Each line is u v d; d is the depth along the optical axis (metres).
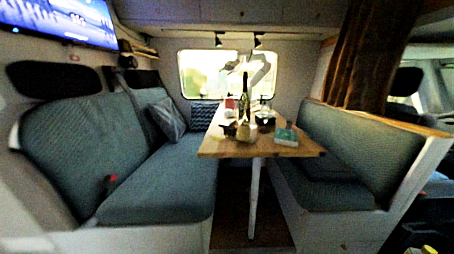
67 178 0.502
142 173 0.734
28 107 0.439
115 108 0.722
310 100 1.323
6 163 0.399
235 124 0.772
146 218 0.540
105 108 0.666
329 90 0.936
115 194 0.604
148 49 1.056
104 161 0.640
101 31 0.698
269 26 0.916
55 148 0.473
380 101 0.685
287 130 0.627
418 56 0.986
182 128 1.211
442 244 0.840
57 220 0.496
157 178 0.703
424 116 0.651
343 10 0.883
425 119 0.643
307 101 1.288
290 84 1.347
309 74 1.318
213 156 0.487
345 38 0.760
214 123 0.785
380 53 0.620
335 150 0.898
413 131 0.569
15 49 0.458
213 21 0.895
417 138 0.524
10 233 0.666
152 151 0.979
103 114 0.653
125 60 0.888
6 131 0.396
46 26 0.492
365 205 0.609
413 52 0.843
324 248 0.706
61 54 0.582
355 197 0.613
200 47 1.194
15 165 0.404
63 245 0.569
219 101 1.383
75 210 0.536
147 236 0.568
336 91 0.843
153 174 0.730
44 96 0.477
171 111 1.190
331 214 0.610
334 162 0.772
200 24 0.897
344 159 0.827
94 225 0.554
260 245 0.765
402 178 0.577
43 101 0.505
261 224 0.874
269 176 1.294
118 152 0.720
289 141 0.525
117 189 0.632
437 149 0.494
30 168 0.425
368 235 0.679
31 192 0.443
